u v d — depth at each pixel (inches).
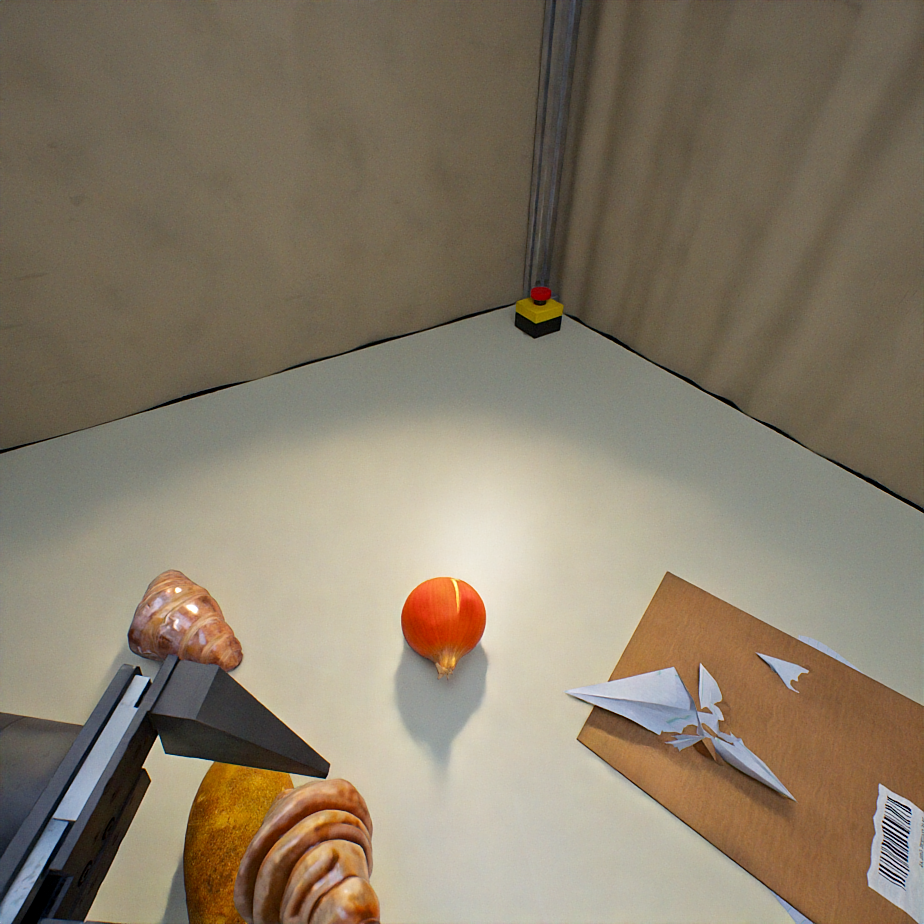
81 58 19.63
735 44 21.33
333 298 31.30
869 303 20.69
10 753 7.06
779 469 23.93
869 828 12.94
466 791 13.92
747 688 15.79
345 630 17.86
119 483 24.29
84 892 7.35
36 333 24.04
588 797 13.74
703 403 28.40
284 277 29.04
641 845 12.89
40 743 7.34
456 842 13.04
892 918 11.61
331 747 14.88
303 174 26.12
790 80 20.15
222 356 29.93
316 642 17.53
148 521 22.27
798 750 14.39
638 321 32.17
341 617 18.27
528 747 14.75
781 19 19.66
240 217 25.82
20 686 16.55
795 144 20.79
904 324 19.70
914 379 20.25
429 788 14.00
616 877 12.41
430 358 33.26
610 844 12.93
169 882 12.55
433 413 28.28
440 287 35.26
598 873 12.48
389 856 12.84
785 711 15.22
